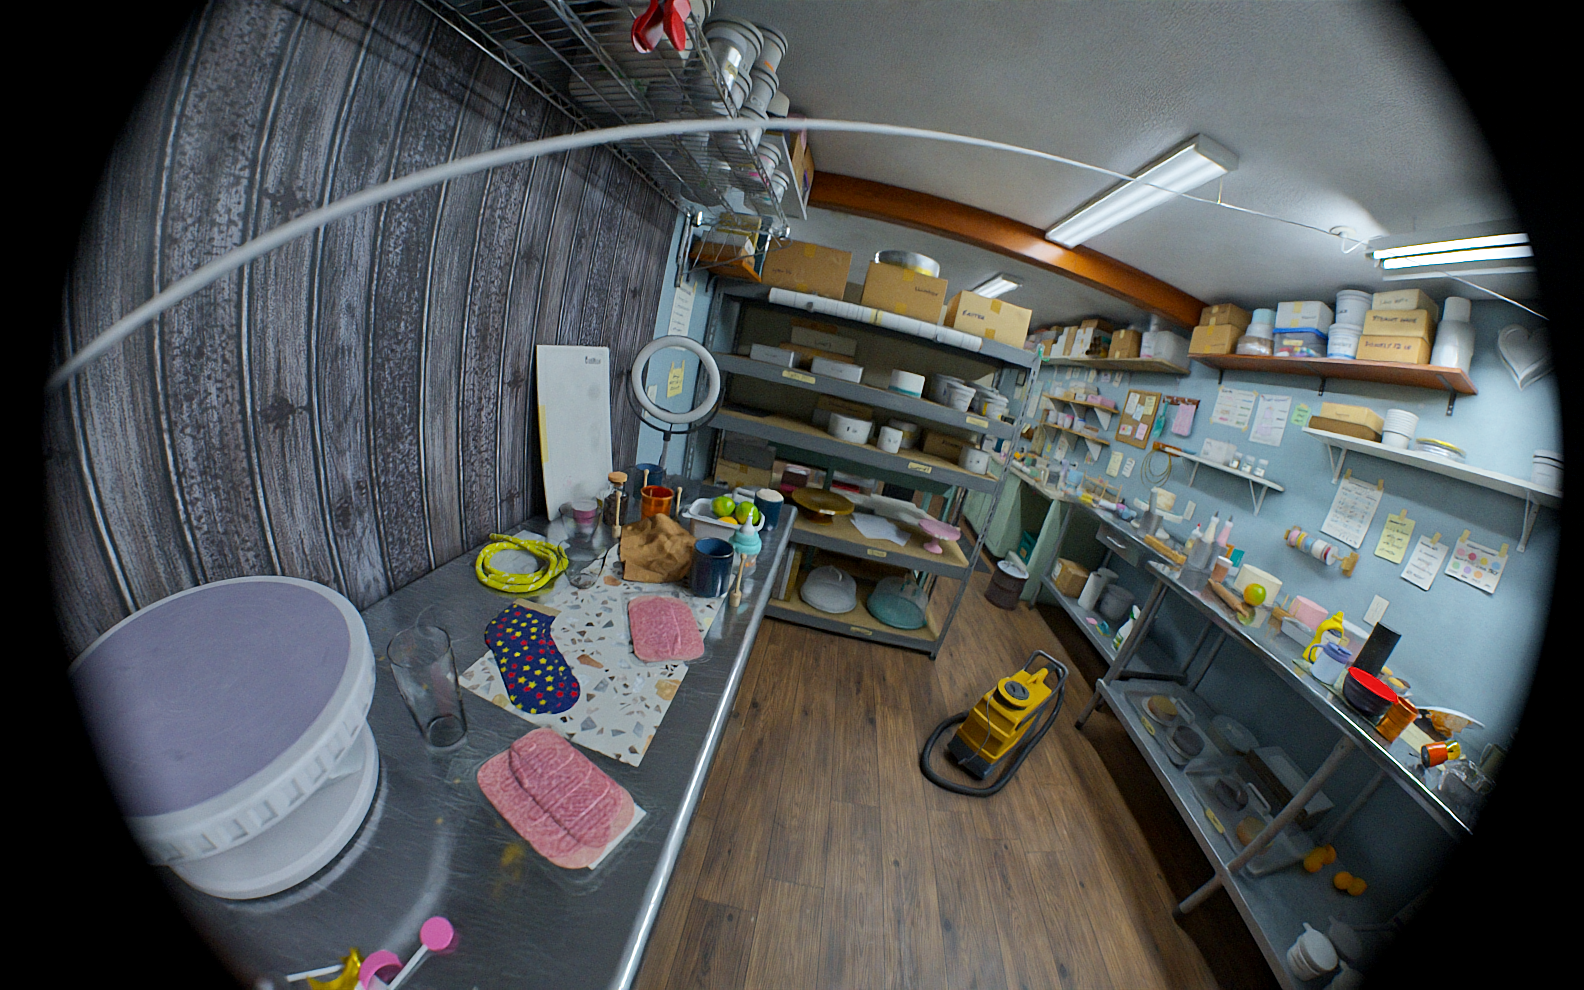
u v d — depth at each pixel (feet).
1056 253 6.599
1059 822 3.773
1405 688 1.796
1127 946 2.159
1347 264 2.766
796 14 2.905
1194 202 3.682
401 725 1.067
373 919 0.482
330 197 0.933
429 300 1.618
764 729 4.791
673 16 1.015
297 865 0.445
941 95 3.760
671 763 1.374
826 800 3.938
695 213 4.282
